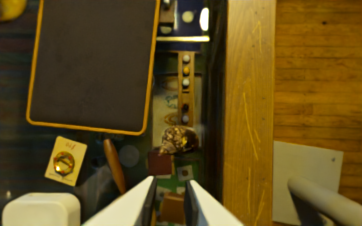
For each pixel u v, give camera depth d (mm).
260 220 306
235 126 313
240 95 314
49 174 326
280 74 1216
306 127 1197
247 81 314
